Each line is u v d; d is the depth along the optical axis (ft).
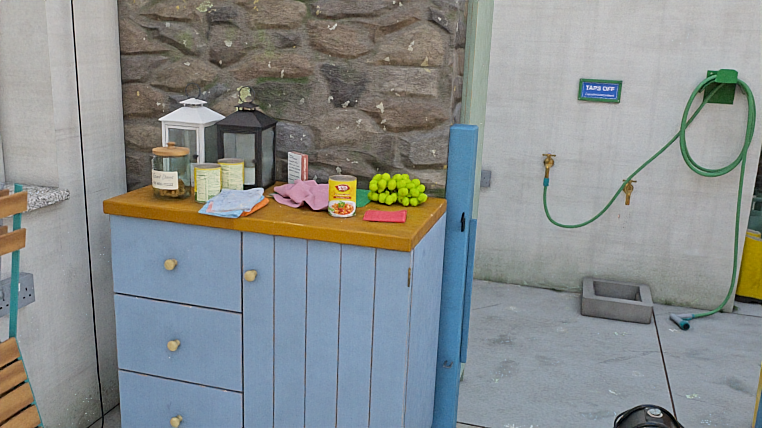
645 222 12.379
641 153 12.135
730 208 11.940
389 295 6.044
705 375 9.969
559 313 11.981
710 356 10.581
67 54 7.119
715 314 12.233
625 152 12.205
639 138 12.089
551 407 8.929
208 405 6.850
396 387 6.229
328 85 7.295
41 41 6.871
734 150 11.718
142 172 8.164
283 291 6.326
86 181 7.599
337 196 6.262
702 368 10.179
